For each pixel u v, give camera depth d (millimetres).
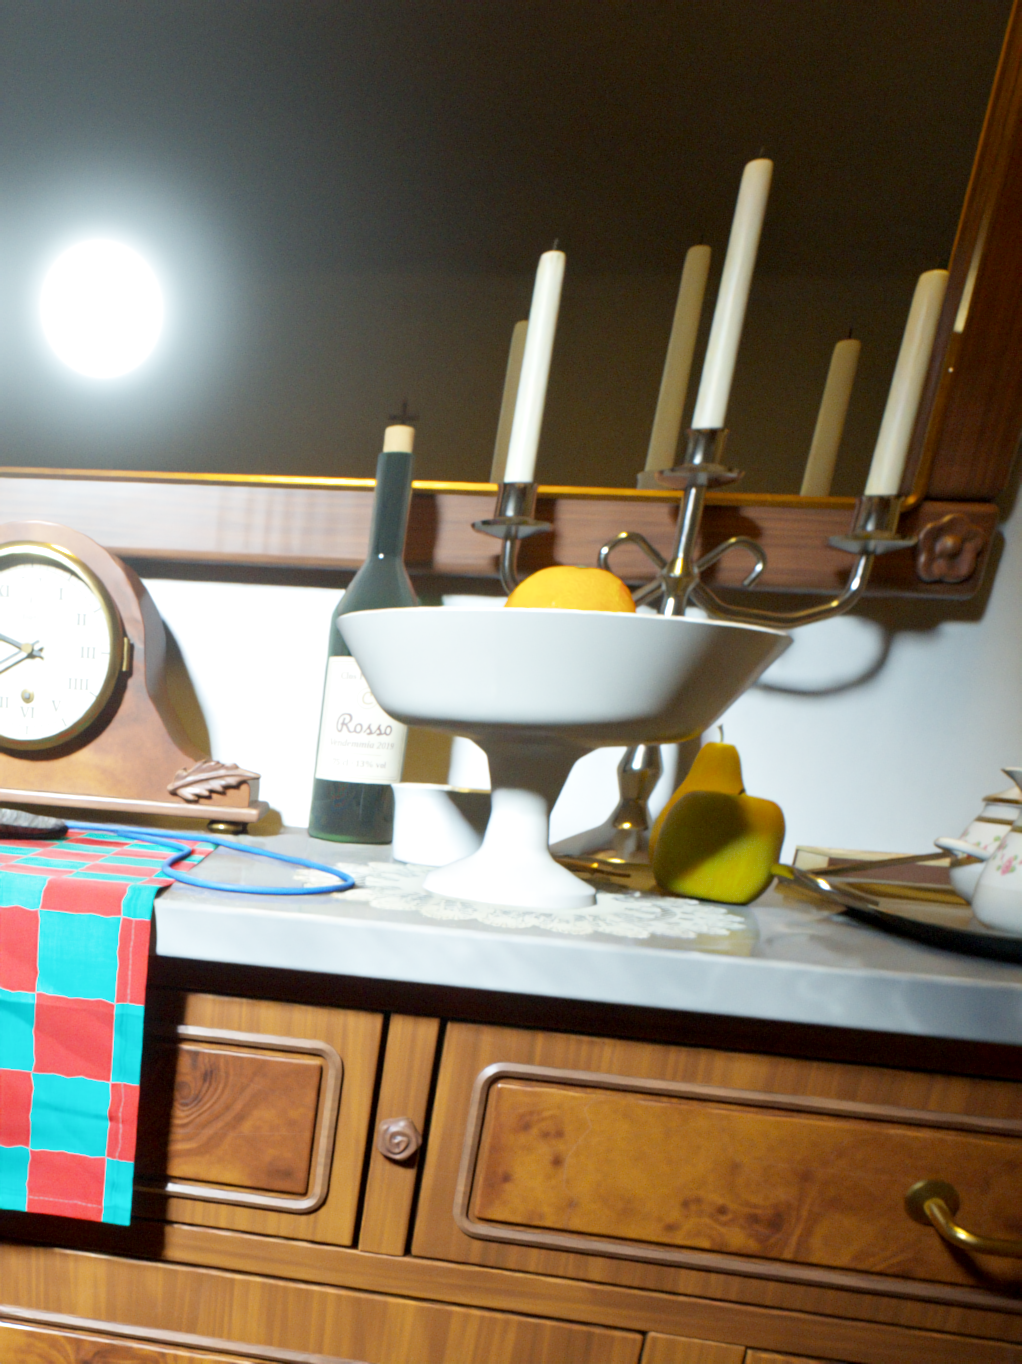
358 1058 625
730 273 811
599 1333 645
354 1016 618
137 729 928
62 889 597
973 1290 599
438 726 636
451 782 1042
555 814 1033
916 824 981
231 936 588
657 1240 619
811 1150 589
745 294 812
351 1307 669
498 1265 644
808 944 596
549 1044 603
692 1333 635
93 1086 620
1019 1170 573
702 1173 603
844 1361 629
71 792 954
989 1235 585
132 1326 698
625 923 623
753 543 859
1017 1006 528
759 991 547
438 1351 667
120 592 900
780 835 704
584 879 811
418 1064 619
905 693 954
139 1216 684
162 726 924
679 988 554
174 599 1041
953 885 721
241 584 1026
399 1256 655
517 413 863
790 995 545
